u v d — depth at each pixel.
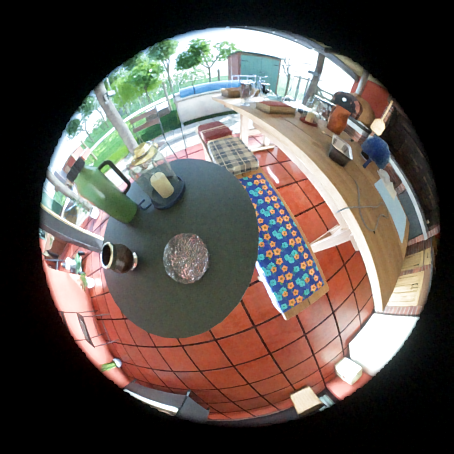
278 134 0.411
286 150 0.894
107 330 0.505
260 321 0.773
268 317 0.785
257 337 0.717
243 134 1.119
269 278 0.490
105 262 0.169
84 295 0.515
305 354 0.601
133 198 0.336
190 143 1.551
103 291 0.730
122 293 0.218
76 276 0.498
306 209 1.127
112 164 0.172
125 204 0.258
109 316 0.614
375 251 0.219
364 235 0.239
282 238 0.556
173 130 1.830
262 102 0.471
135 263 0.250
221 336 0.719
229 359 0.626
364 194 0.297
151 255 0.268
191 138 1.615
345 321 0.685
